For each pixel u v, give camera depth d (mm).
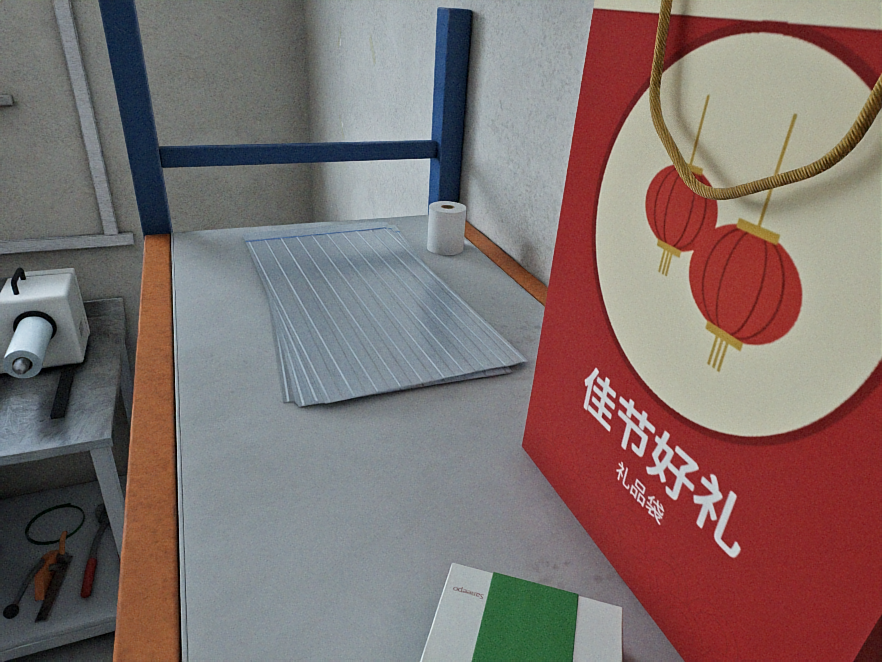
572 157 361
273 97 1956
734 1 246
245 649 314
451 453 455
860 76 204
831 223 219
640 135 305
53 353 1740
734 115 252
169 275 700
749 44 242
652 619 342
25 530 2106
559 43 654
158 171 776
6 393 1667
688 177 263
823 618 242
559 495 423
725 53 253
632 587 357
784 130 232
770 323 248
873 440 215
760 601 271
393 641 322
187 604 334
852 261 214
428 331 602
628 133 313
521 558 374
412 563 366
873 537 219
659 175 296
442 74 860
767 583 266
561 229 382
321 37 1695
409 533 386
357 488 418
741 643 284
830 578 237
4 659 1771
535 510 409
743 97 247
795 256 234
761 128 241
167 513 391
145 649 312
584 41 614
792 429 245
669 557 324
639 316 323
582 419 386
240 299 655
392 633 326
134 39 704
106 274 2020
